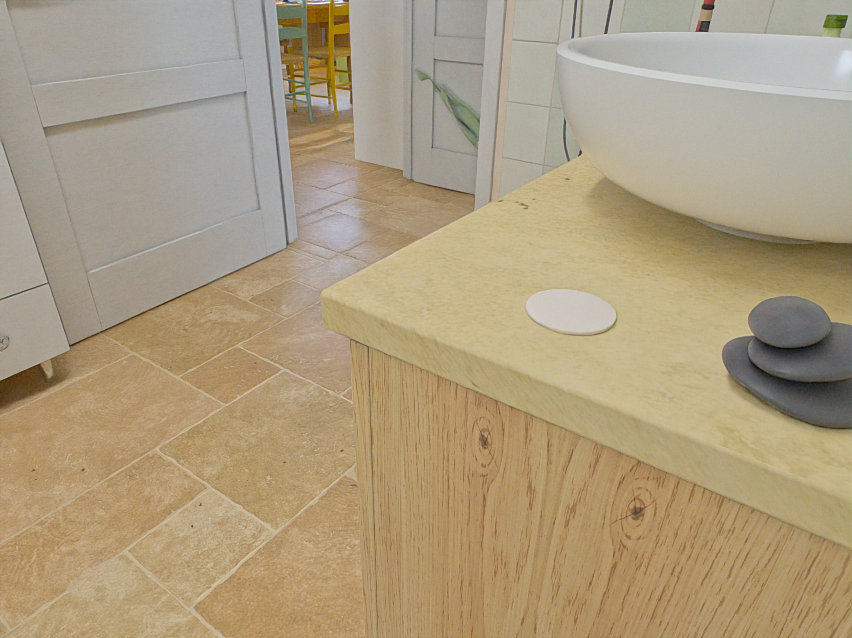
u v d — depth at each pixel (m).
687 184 0.405
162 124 1.846
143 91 1.751
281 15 3.874
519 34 1.528
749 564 0.302
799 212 0.377
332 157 3.638
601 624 0.384
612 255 0.467
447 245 0.478
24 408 1.549
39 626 1.042
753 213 0.395
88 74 1.624
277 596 1.099
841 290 0.421
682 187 0.411
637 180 0.442
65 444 1.436
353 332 0.404
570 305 0.386
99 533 1.214
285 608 1.079
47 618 1.055
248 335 1.872
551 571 0.391
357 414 0.450
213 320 1.948
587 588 0.378
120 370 1.701
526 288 0.416
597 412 0.314
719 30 1.276
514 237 0.495
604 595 0.372
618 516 0.339
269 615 1.067
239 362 1.744
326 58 4.866
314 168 3.434
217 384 1.651
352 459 1.408
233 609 1.075
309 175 3.317
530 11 1.488
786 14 1.201
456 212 2.851
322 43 5.093
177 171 1.937
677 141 0.386
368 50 3.241
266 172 2.234
